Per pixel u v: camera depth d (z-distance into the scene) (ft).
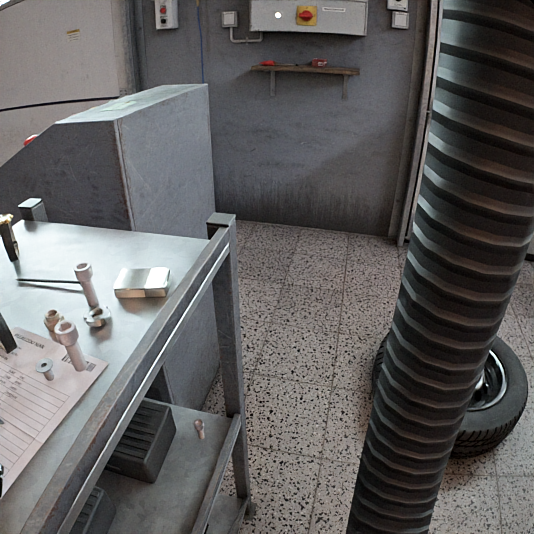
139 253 1.502
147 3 6.036
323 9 5.132
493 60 0.486
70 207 2.288
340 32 5.279
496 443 3.400
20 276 1.365
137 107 2.184
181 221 2.976
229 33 6.119
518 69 0.473
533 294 5.960
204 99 3.041
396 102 6.147
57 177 2.183
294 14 5.273
